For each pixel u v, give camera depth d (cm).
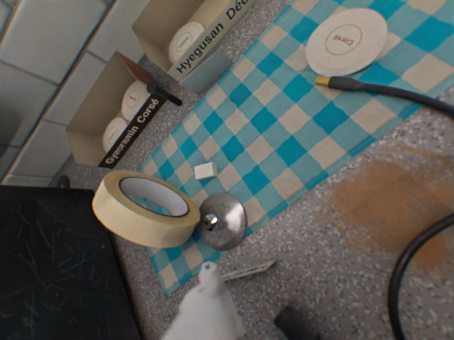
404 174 17.1
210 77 27.8
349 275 18.0
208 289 9.1
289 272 20.4
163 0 29.1
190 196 27.6
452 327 14.7
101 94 34.4
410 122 17.5
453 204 15.5
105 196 18.4
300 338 17.2
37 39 28.3
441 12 17.4
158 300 27.9
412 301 15.9
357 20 19.7
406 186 17.0
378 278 17.0
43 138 39.1
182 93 31.3
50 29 28.2
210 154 27.0
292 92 22.8
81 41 30.9
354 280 17.8
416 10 18.3
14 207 26.2
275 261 20.6
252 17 27.0
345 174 19.3
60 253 26.5
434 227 15.4
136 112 33.0
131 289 30.7
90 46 32.0
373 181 18.1
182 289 26.3
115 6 29.9
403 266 15.9
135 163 34.3
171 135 30.9
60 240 27.5
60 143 41.6
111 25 31.3
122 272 32.1
